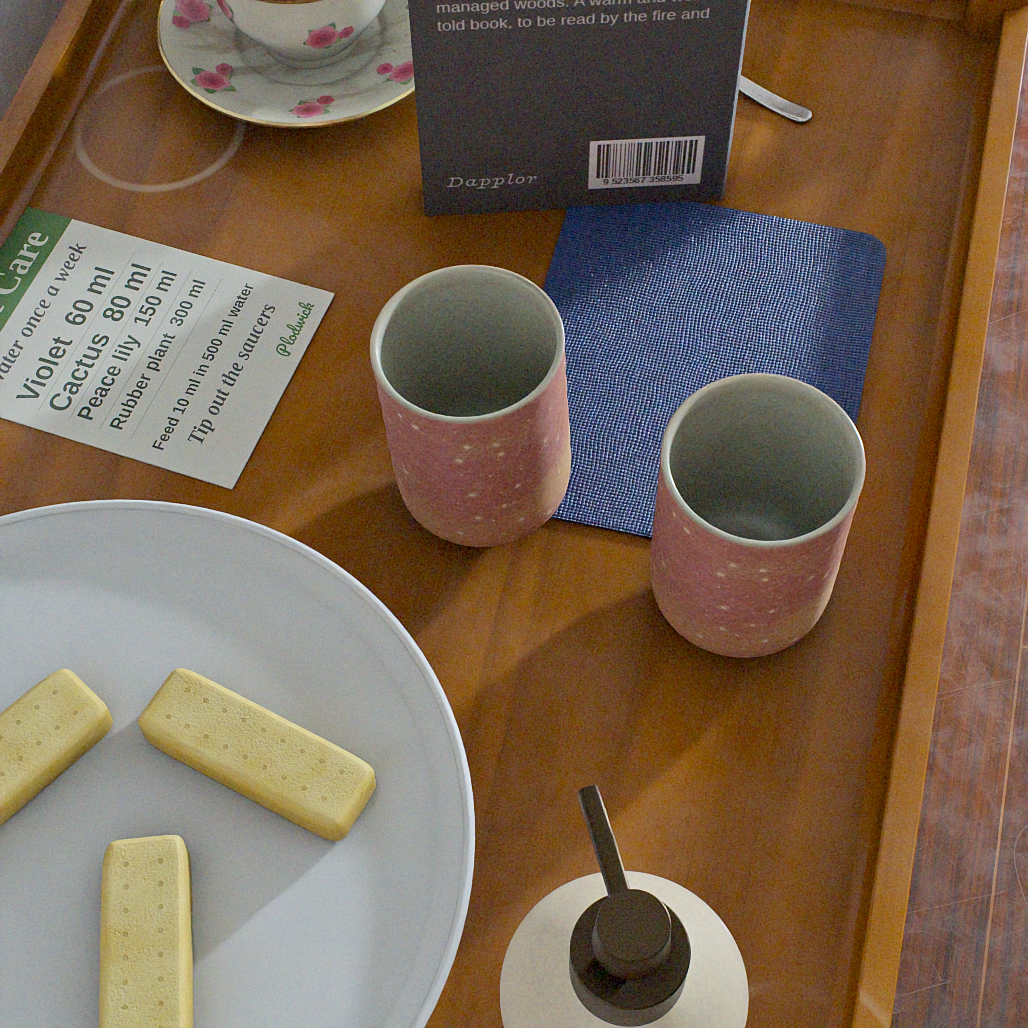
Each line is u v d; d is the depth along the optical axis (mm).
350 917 528
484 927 621
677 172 776
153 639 577
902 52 840
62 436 731
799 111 818
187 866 527
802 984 610
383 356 645
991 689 1472
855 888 626
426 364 684
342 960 521
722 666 673
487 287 655
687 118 748
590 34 705
